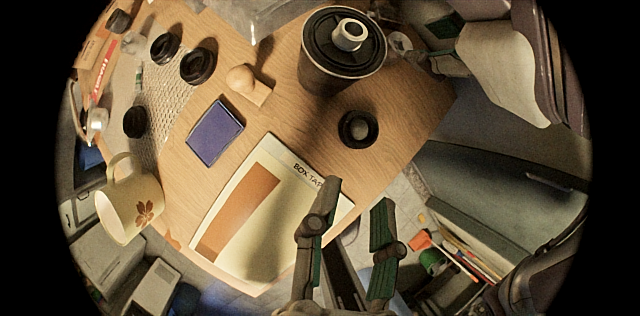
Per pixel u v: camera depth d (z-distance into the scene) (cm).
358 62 12.3
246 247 26.8
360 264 136.0
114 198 10.2
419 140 28.9
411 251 147.1
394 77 25.3
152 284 66.8
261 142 23.5
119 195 11.3
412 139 28.6
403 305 91.9
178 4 13.4
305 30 11.1
